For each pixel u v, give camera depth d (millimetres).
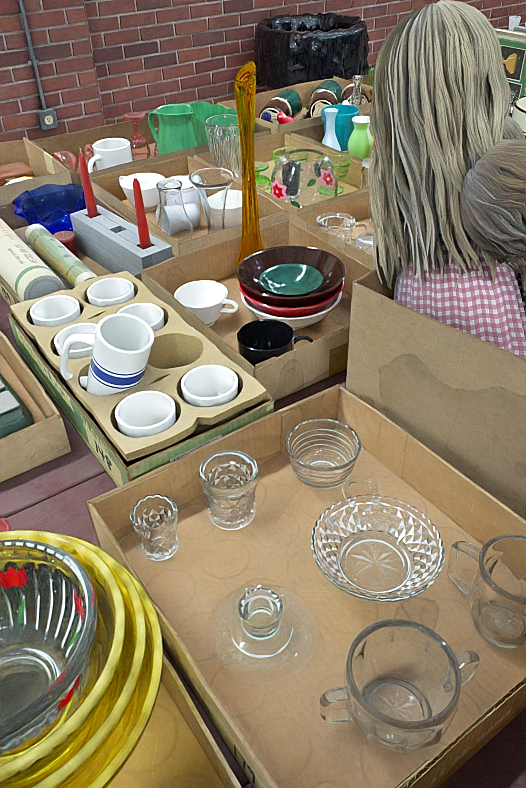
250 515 750
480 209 568
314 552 707
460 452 745
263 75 3551
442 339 689
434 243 670
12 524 754
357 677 596
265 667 606
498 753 546
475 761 542
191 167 1523
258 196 1331
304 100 2010
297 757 544
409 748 547
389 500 762
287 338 935
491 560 692
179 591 673
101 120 3370
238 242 1160
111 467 771
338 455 822
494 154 568
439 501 742
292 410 792
